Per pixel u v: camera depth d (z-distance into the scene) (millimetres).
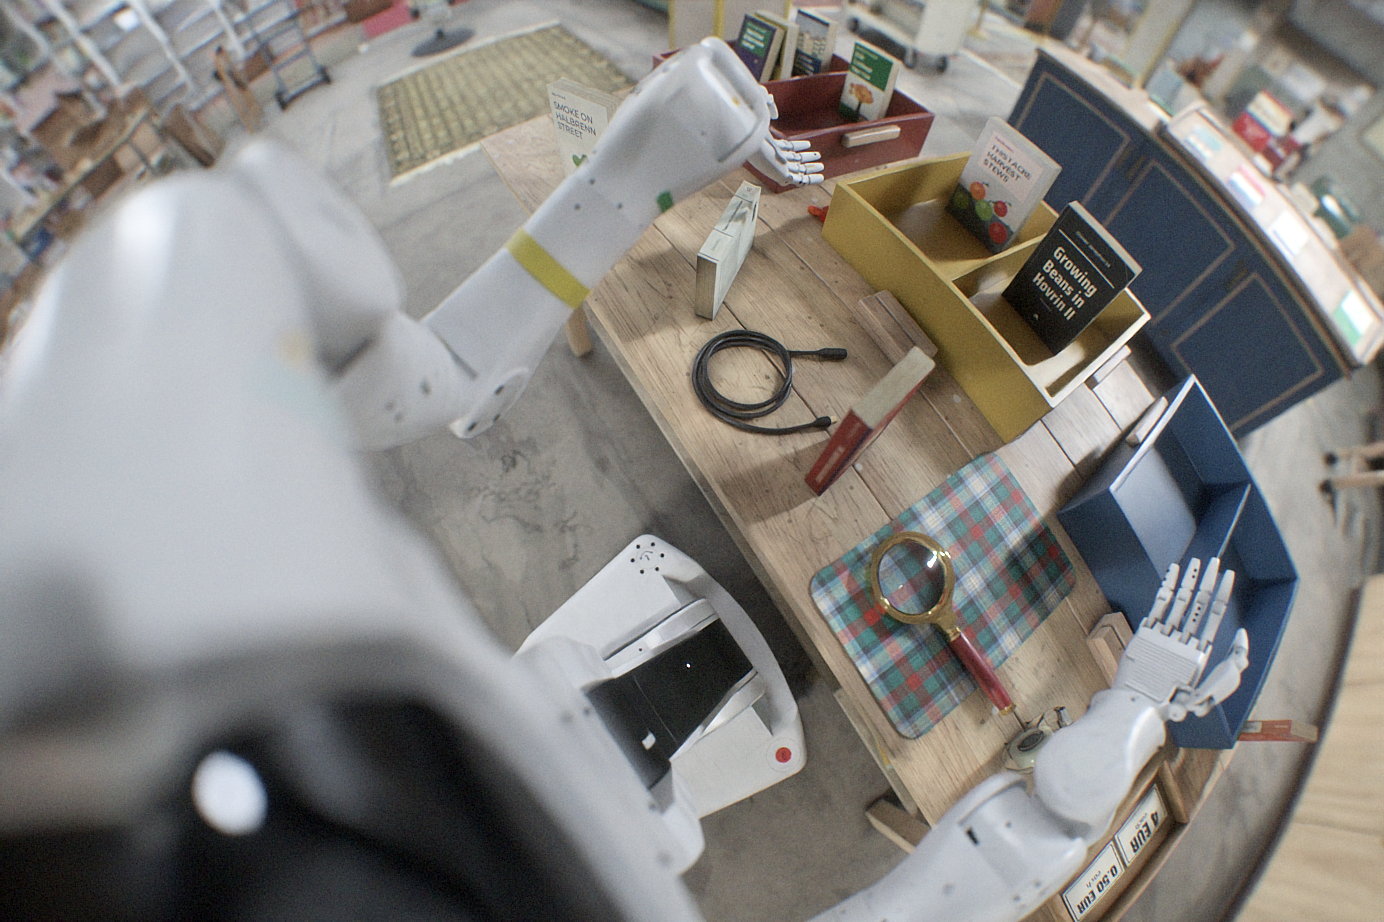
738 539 1127
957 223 738
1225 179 885
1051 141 1465
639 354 632
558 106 574
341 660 68
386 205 1840
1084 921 360
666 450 1416
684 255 696
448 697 110
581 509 1354
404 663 89
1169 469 581
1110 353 530
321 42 3162
